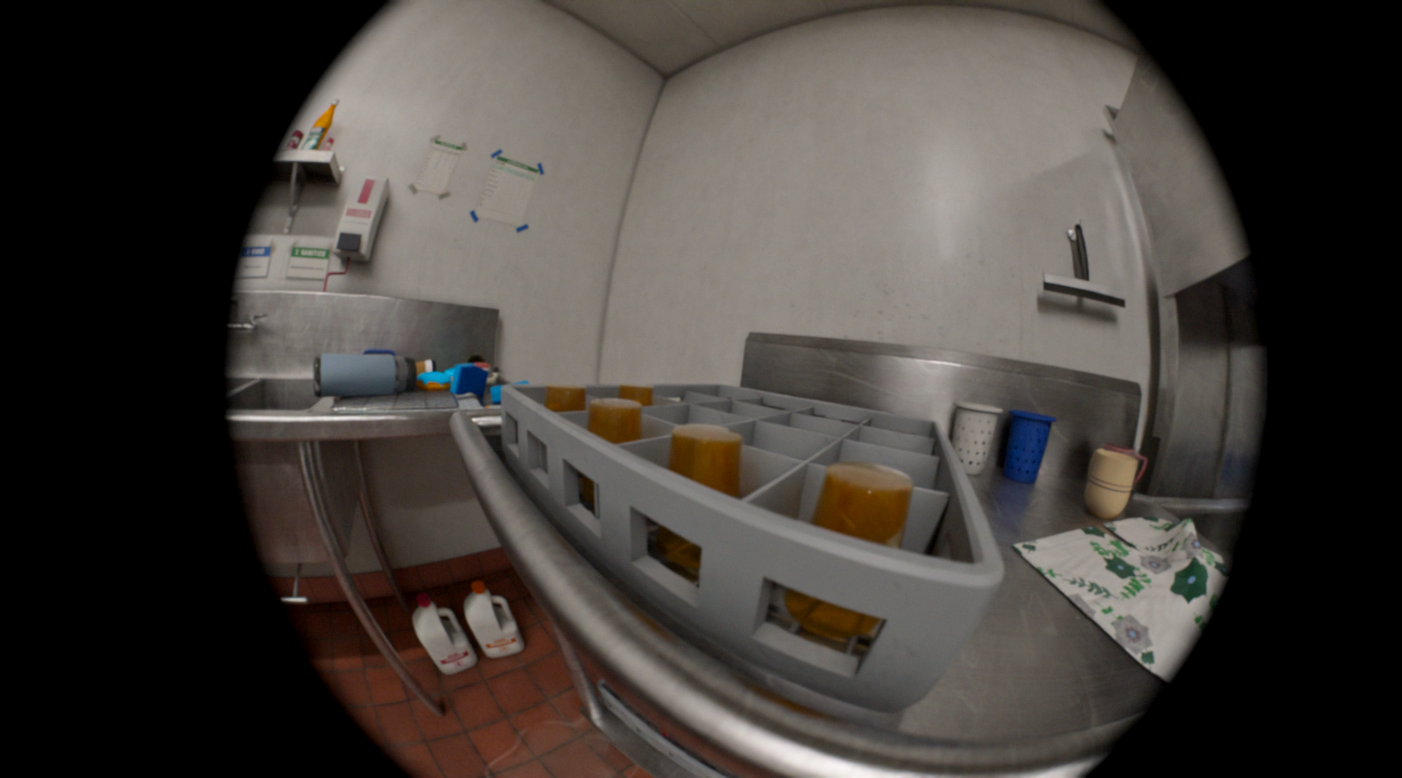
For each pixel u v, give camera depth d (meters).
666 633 0.093
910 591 0.084
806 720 0.055
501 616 0.594
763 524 0.118
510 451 0.297
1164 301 0.215
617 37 0.834
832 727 0.051
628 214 1.265
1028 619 0.118
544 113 0.789
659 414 0.416
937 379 0.615
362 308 0.410
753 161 0.904
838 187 0.754
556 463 0.217
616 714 0.359
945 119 0.560
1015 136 0.452
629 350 1.211
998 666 0.089
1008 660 0.090
